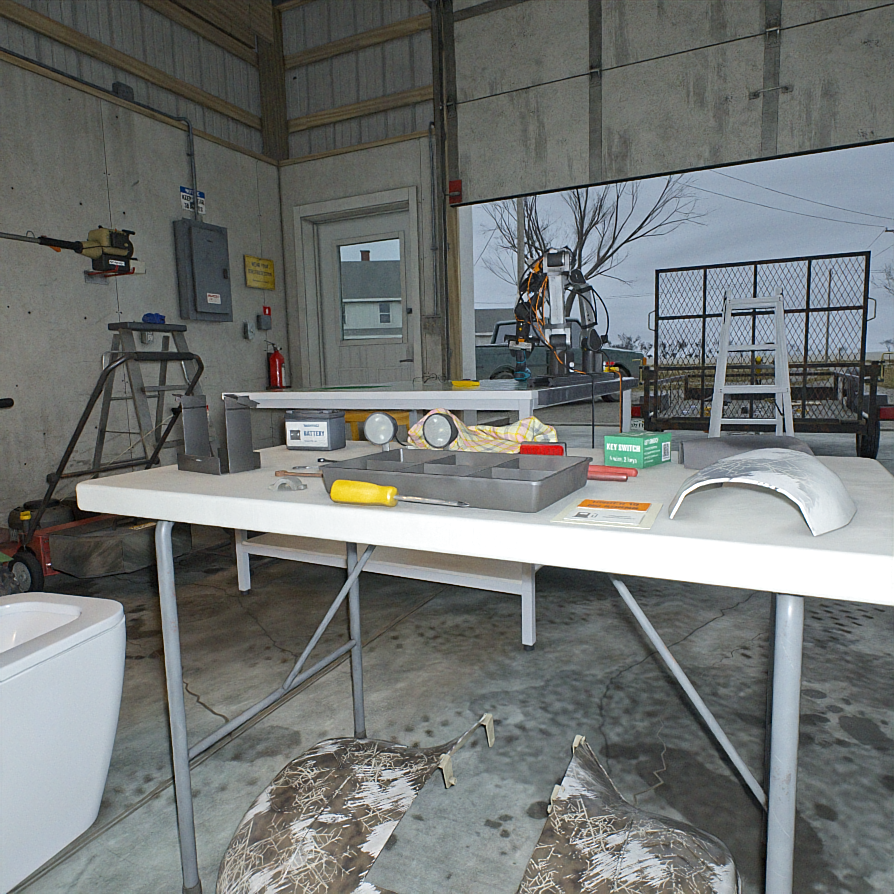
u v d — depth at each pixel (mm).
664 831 1034
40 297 3320
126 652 2134
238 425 1102
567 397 2166
